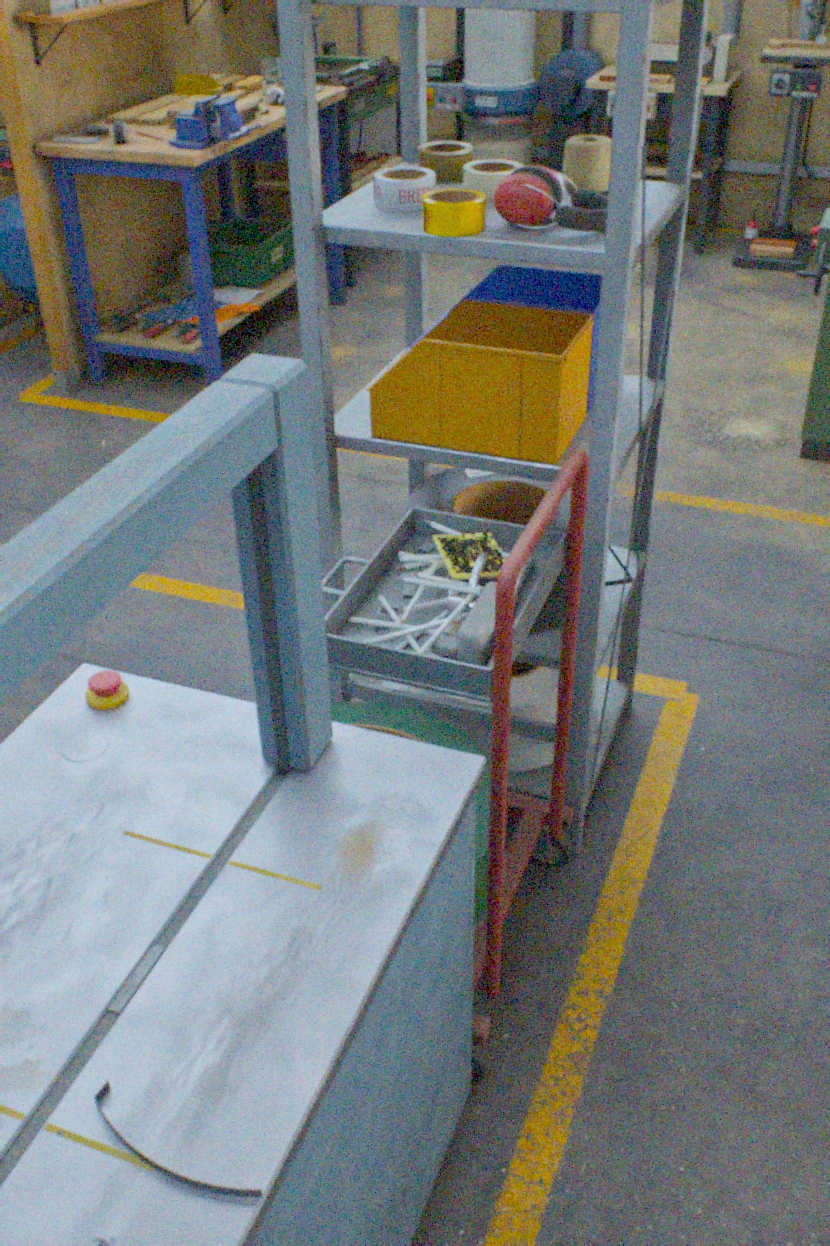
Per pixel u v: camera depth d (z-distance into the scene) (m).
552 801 2.237
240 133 3.880
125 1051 1.154
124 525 0.982
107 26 4.335
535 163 6.365
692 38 2.011
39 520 0.971
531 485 2.452
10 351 4.901
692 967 2.220
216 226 5.331
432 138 6.493
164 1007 1.197
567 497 2.409
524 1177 1.880
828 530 3.564
